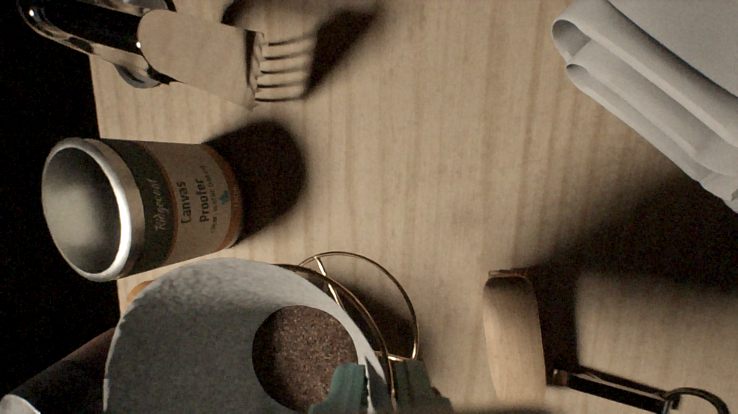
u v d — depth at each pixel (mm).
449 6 236
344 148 287
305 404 164
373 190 282
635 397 218
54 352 900
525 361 222
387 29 256
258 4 299
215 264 123
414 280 279
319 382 160
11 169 784
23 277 822
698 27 139
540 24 216
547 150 225
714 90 134
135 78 376
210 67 226
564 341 240
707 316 206
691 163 158
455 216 257
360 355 149
